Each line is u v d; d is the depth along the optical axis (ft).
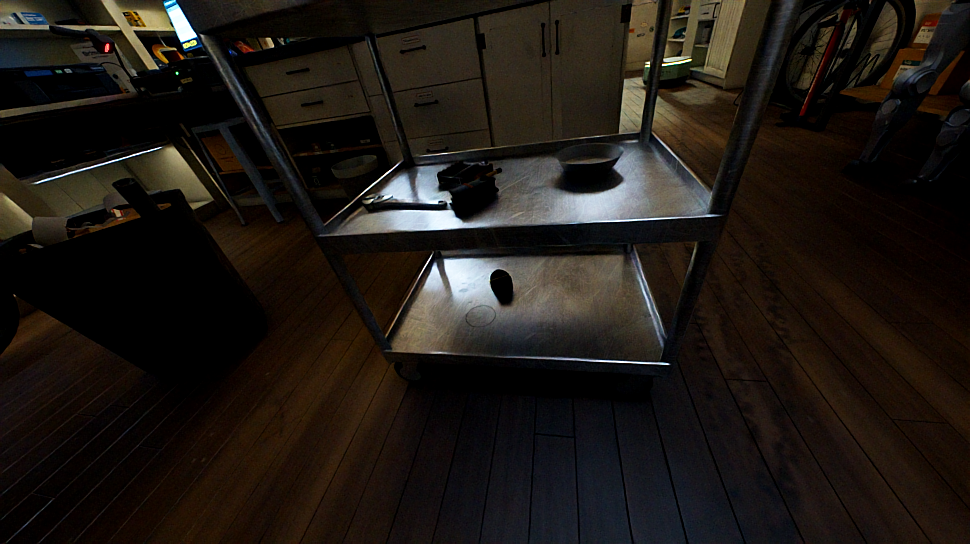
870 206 3.841
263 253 5.426
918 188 3.860
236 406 2.852
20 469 2.662
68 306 2.481
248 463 2.396
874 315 2.605
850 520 1.641
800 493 1.759
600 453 2.079
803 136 5.972
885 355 2.319
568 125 5.297
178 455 2.541
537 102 5.156
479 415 2.425
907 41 6.071
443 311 2.733
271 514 2.086
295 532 1.980
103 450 2.690
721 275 3.264
